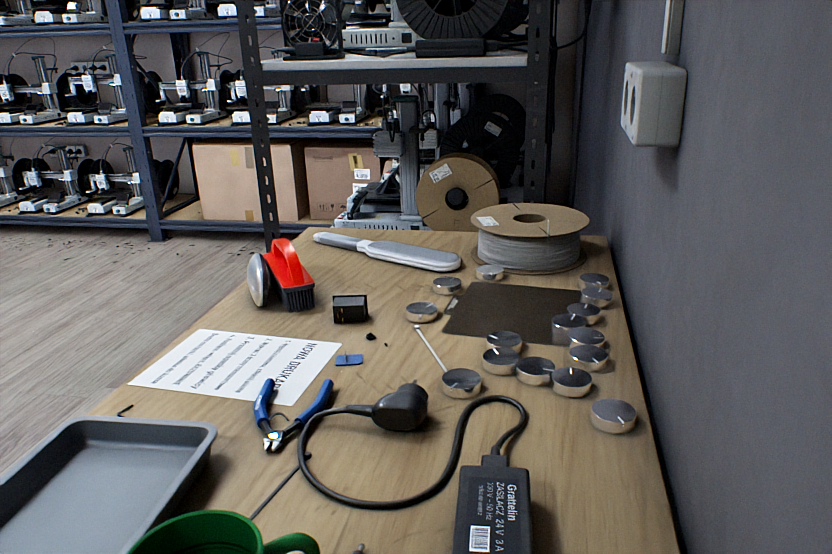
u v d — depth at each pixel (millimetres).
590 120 1997
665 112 596
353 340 834
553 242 1027
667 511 529
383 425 637
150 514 501
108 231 3927
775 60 354
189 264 3329
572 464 589
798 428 301
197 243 3653
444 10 1453
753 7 397
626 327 845
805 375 296
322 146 3457
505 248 1040
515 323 863
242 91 3438
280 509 545
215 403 703
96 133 3530
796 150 318
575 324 828
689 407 520
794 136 322
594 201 1676
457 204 1509
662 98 592
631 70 654
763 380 351
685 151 578
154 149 4219
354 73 1246
